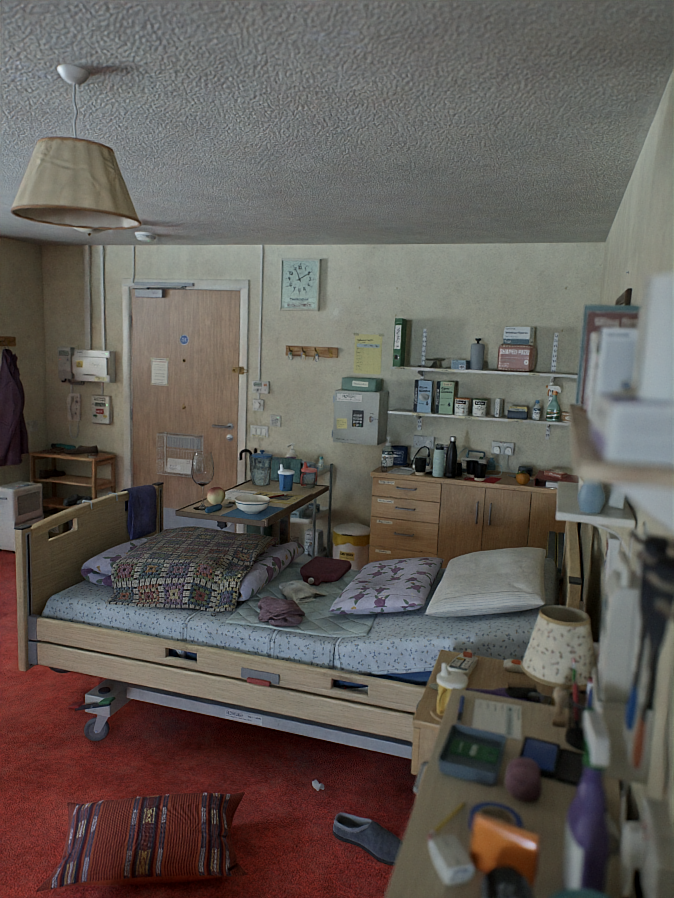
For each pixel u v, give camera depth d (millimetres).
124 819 2240
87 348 5654
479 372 4530
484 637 2341
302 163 2753
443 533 4490
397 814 2554
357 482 5133
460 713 1586
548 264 4533
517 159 2584
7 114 2303
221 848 2189
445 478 4422
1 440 5280
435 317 4798
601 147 2403
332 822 2498
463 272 4701
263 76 1874
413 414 4699
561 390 4466
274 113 2169
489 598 2440
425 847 1174
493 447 4764
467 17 1503
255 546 3188
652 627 948
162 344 5471
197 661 2625
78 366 5604
